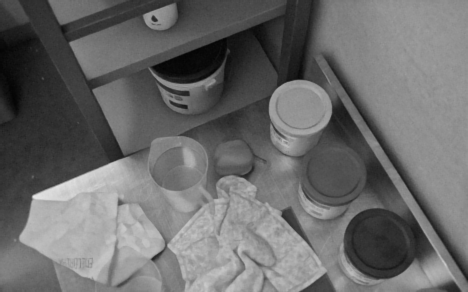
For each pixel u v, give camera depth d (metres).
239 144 1.074
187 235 1.061
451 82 0.769
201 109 1.364
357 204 1.084
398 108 0.946
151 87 1.424
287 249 1.038
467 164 0.813
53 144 2.052
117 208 1.073
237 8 1.077
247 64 1.447
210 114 1.385
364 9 0.921
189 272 1.009
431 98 0.834
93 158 2.022
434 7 0.737
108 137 1.144
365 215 0.944
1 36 2.181
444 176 0.891
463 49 0.715
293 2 1.037
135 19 1.072
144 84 1.429
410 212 0.976
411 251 0.915
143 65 1.049
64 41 0.836
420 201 1.009
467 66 0.721
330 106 1.039
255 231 1.042
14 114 2.084
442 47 0.756
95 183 1.118
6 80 2.166
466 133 0.784
